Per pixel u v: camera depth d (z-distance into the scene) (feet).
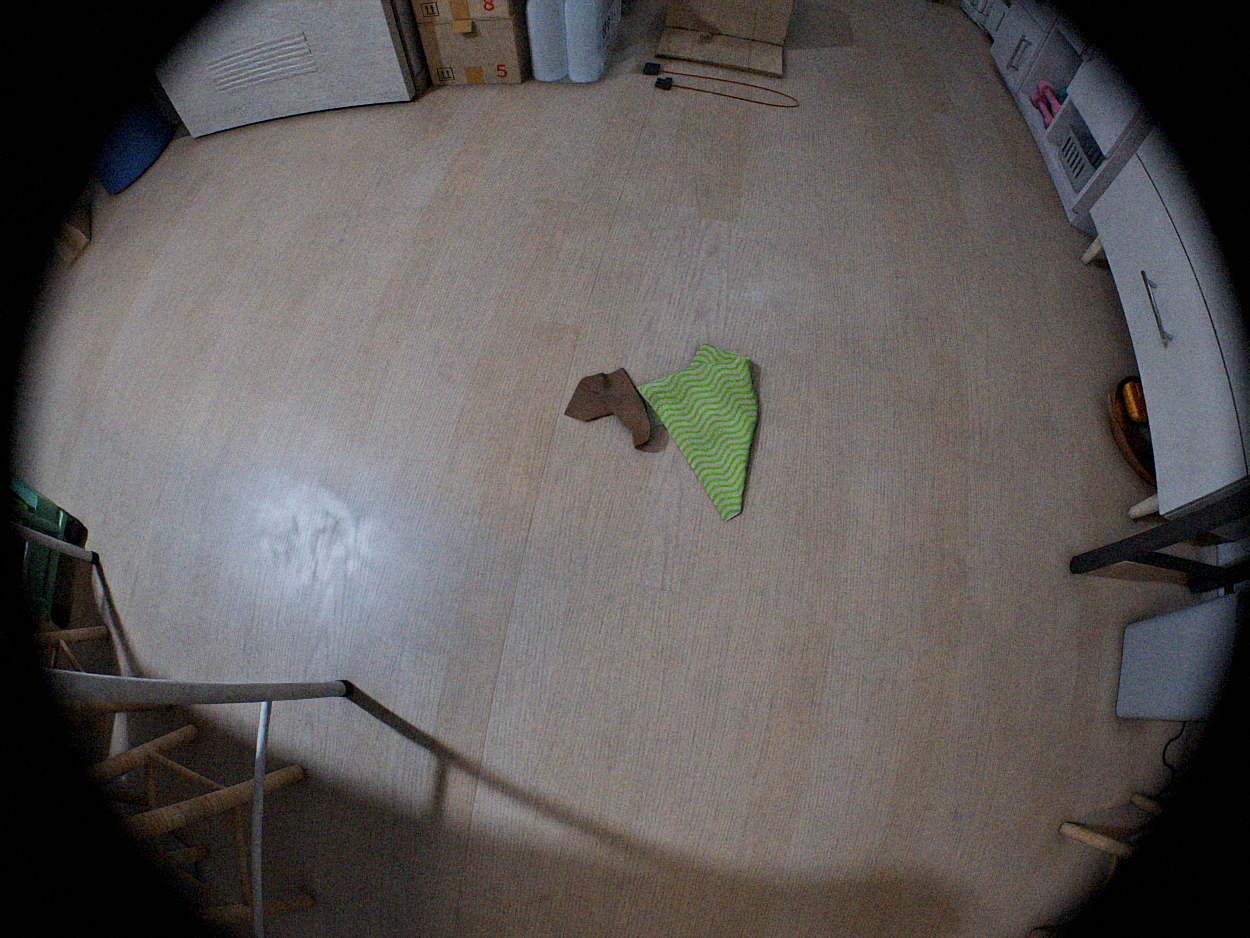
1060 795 2.193
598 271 3.108
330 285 3.083
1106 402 2.991
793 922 2.057
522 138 3.486
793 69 3.908
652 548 2.642
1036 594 2.583
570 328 2.987
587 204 3.273
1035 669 2.450
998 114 4.018
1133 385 2.899
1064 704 2.375
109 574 2.450
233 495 2.656
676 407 2.844
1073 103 3.088
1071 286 3.302
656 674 2.466
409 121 3.592
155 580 2.471
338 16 2.691
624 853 2.192
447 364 2.912
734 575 2.611
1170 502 2.193
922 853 2.154
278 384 2.869
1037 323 3.151
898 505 2.729
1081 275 3.356
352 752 2.283
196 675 2.324
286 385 2.867
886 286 3.152
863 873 2.136
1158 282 2.314
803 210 3.317
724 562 2.629
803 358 2.968
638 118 3.570
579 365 2.920
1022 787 2.235
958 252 3.293
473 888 2.096
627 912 2.086
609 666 2.473
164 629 2.385
